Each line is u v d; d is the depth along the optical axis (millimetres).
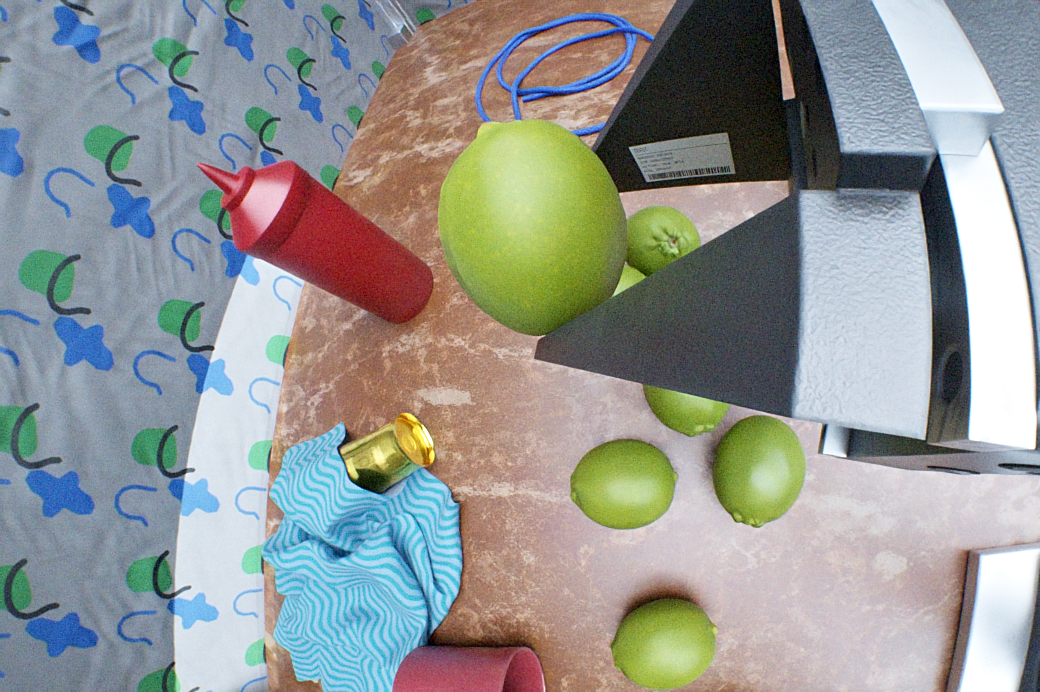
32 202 149
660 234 220
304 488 289
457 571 275
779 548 199
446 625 275
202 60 271
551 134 80
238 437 375
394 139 480
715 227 270
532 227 80
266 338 418
